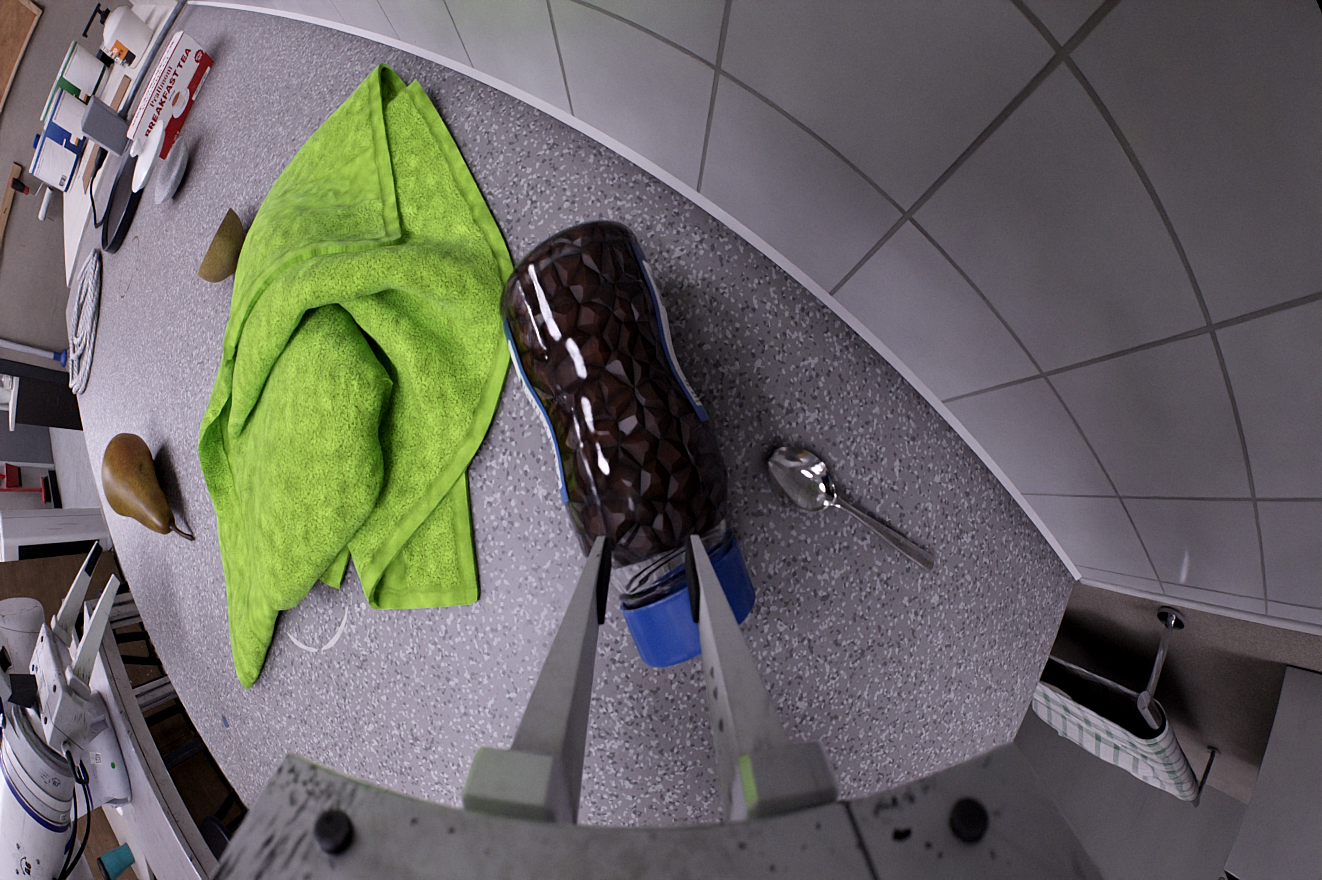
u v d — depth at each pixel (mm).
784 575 254
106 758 215
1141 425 114
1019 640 254
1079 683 308
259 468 208
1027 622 254
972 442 254
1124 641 262
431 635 250
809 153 169
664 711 250
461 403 244
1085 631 332
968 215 132
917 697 252
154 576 245
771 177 200
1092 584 237
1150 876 249
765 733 73
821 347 258
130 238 255
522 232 258
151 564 245
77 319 241
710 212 258
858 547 255
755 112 168
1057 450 184
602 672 251
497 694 249
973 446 255
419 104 248
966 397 225
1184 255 56
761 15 122
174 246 256
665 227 259
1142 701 164
